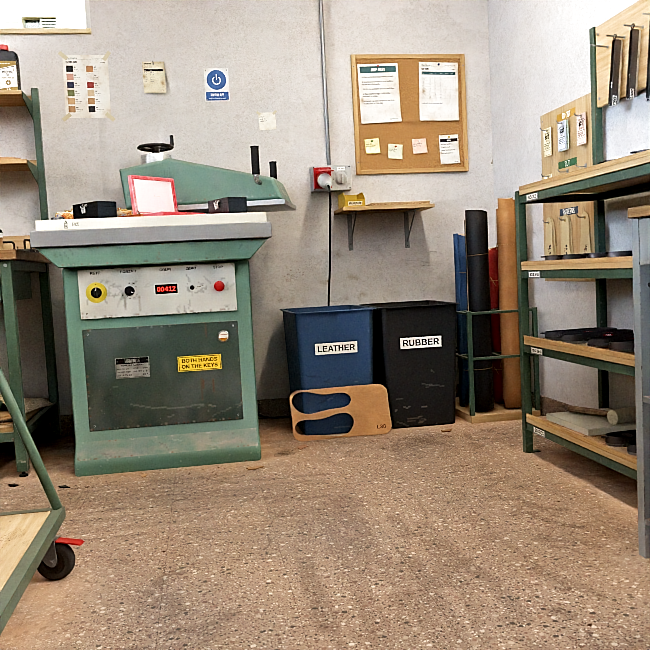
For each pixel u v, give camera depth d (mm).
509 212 3470
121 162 3664
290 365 3648
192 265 2953
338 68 3805
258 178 3163
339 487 2565
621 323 2850
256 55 3736
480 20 3909
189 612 1666
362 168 3847
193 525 2250
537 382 3513
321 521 2226
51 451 3350
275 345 3844
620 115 2769
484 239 3466
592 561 1831
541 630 1503
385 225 3897
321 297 3867
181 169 3279
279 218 3806
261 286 3813
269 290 3821
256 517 2294
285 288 3834
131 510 2428
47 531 1773
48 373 3586
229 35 3708
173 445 2962
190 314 2976
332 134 3822
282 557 1960
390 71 3837
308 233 3835
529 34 3455
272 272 3818
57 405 3602
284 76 3764
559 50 3189
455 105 3905
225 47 3709
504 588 1705
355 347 3378
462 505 2306
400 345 3411
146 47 3649
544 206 3385
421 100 3873
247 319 3014
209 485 2672
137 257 2871
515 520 2148
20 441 2912
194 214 2889
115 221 2838
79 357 2918
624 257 2148
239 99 3736
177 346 2970
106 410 2941
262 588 1773
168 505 2461
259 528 2193
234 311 3003
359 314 3367
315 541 2064
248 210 3446
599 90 2822
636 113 2670
